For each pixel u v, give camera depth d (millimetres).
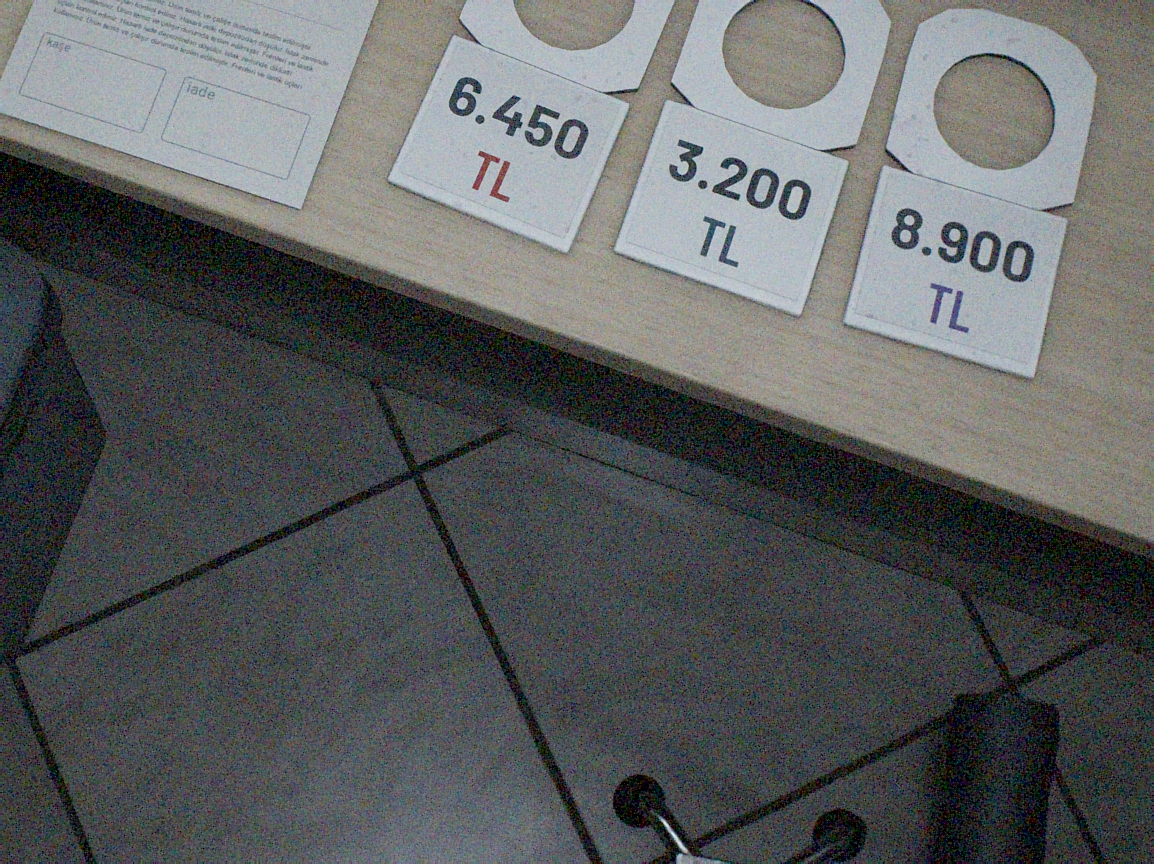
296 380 1568
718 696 1487
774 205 648
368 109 666
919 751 1470
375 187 657
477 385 1470
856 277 641
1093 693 1479
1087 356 634
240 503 1540
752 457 1384
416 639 1506
